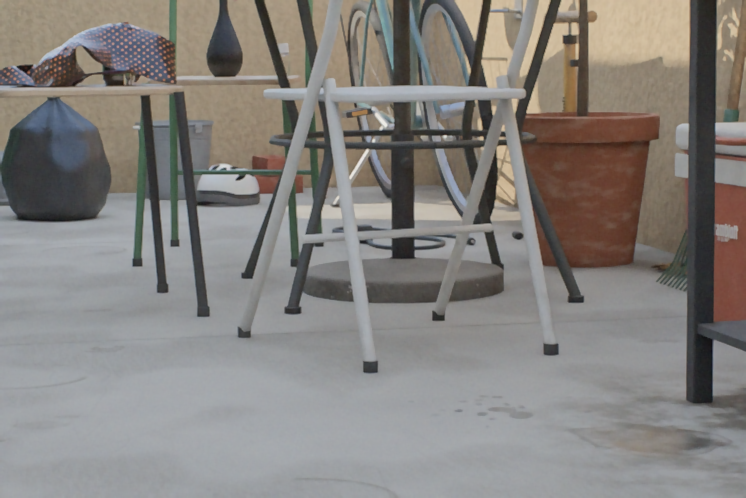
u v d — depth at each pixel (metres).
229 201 6.264
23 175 5.797
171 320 3.697
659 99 4.845
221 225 5.633
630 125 4.427
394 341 3.411
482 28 4.352
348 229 3.124
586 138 4.405
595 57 5.323
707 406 2.777
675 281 4.096
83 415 2.753
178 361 3.217
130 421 2.706
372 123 6.536
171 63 3.830
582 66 4.550
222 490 2.282
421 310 3.803
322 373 3.087
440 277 3.946
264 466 2.410
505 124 3.315
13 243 5.172
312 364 3.174
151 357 3.260
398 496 2.244
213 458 2.459
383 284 3.913
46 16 6.794
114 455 2.483
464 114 4.319
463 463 2.417
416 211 6.040
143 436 2.602
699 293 2.781
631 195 4.503
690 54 2.764
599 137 4.406
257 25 6.960
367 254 4.822
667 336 3.439
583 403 2.810
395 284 3.909
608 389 2.921
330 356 3.254
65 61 3.720
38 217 5.801
